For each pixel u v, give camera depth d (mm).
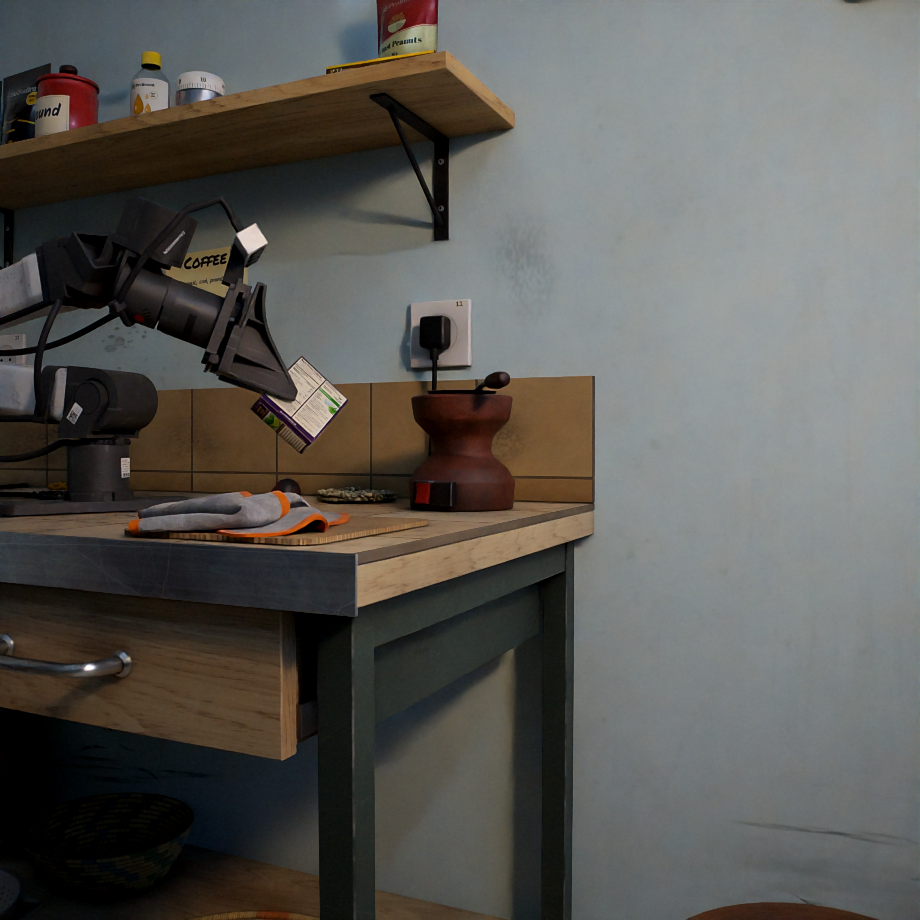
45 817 1249
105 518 847
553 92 1095
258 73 1276
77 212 1423
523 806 1119
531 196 1108
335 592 580
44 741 1465
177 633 654
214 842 1320
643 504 1055
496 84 1126
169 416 1337
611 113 1066
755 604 1003
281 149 1193
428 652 792
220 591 618
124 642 676
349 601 575
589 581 1082
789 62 982
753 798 1005
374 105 1038
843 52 958
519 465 1110
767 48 991
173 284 916
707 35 1018
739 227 1007
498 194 1126
